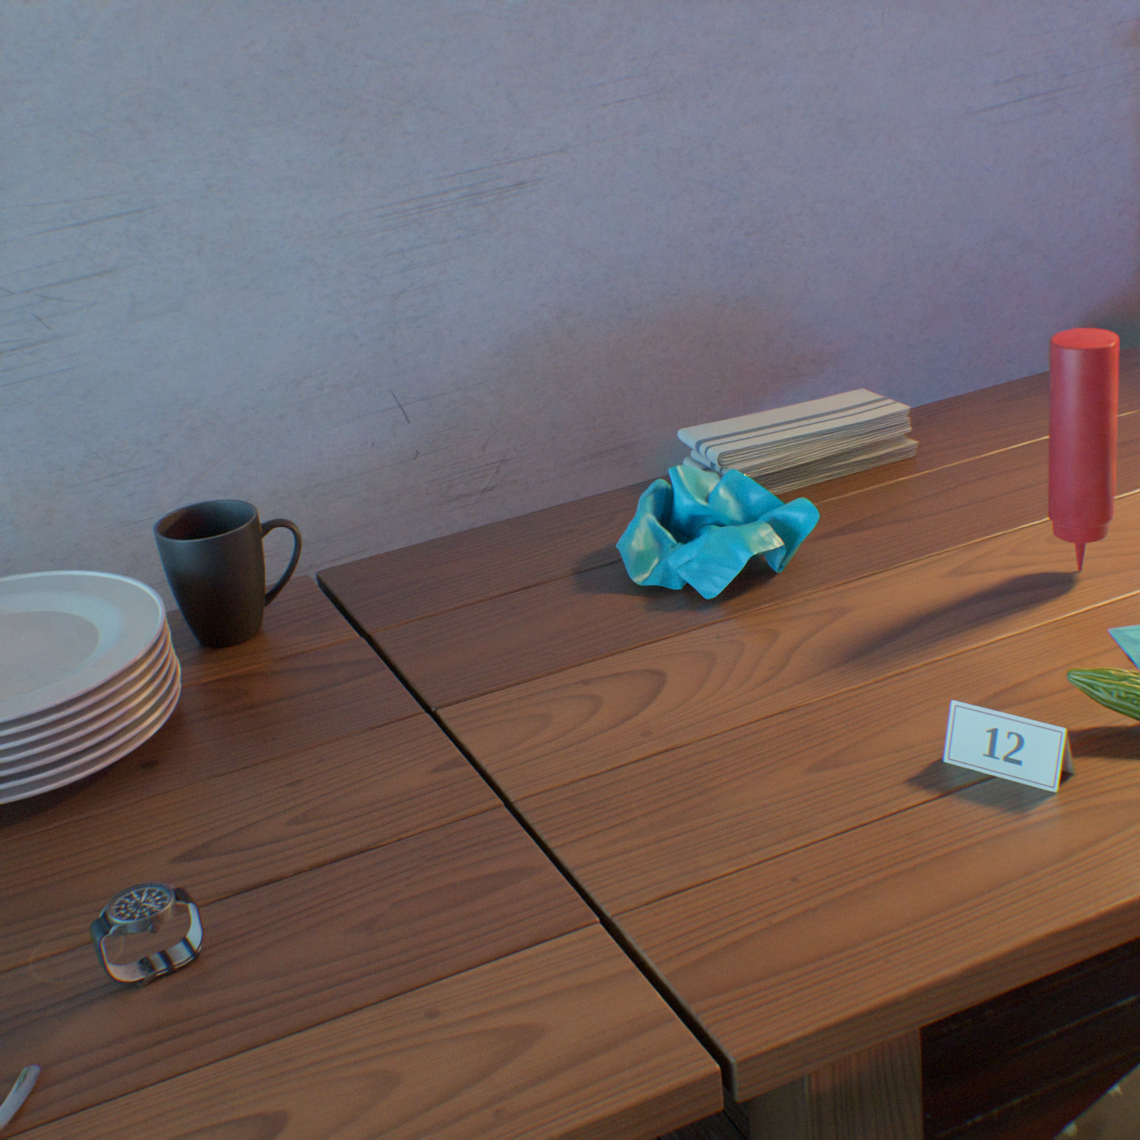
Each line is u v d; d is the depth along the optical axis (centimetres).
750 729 131.9
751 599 151.7
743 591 153.3
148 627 139.6
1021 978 106.6
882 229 301.2
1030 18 299.1
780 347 300.8
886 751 127.0
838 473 174.4
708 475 163.8
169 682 139.6
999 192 308.6
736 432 174.6
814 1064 101.7
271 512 272.7
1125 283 327.3
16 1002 111.0
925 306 310.4
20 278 245.4
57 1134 99.5
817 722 131.7
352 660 149.3
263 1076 102.1
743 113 282.8
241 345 261.7
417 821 125.2
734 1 275.6
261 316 261.4
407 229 266.2
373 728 138.5
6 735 128.2
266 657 151.7
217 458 266.1
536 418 286.2
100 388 255.2
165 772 135.5
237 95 249.1
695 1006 103.6
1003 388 192.0
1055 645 138.5
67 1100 102.0
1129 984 148.8
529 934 111.7
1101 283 325.0
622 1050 100.8
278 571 276.6
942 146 300.5
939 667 137.3
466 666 146.1
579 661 144.7
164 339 256.6
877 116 293.2
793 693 136.1
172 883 121.4
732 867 116.0
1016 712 129.9
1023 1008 147.5
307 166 256.6
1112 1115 107.9
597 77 270.5
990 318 317.2
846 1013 101.7
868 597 149.7
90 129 242.5
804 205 293.3
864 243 300.7
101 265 249.3
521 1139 95.2
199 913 111.7
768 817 120.9
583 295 282.1
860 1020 102.1
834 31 284.6
